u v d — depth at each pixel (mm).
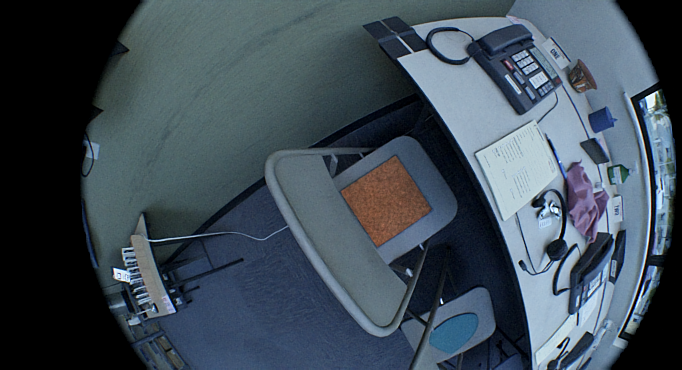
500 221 289
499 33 252
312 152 422
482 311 550
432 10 403
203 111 324
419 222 594
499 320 923
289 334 921
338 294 262
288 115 611
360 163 616
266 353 882
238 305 937
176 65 155
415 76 320
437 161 1053
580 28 176
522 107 287
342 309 955
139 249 234
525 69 273
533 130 301
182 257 965
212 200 759
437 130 1075
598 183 274
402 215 593
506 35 249
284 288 967
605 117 232
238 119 457
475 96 316
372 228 588
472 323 535
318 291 969
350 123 966
